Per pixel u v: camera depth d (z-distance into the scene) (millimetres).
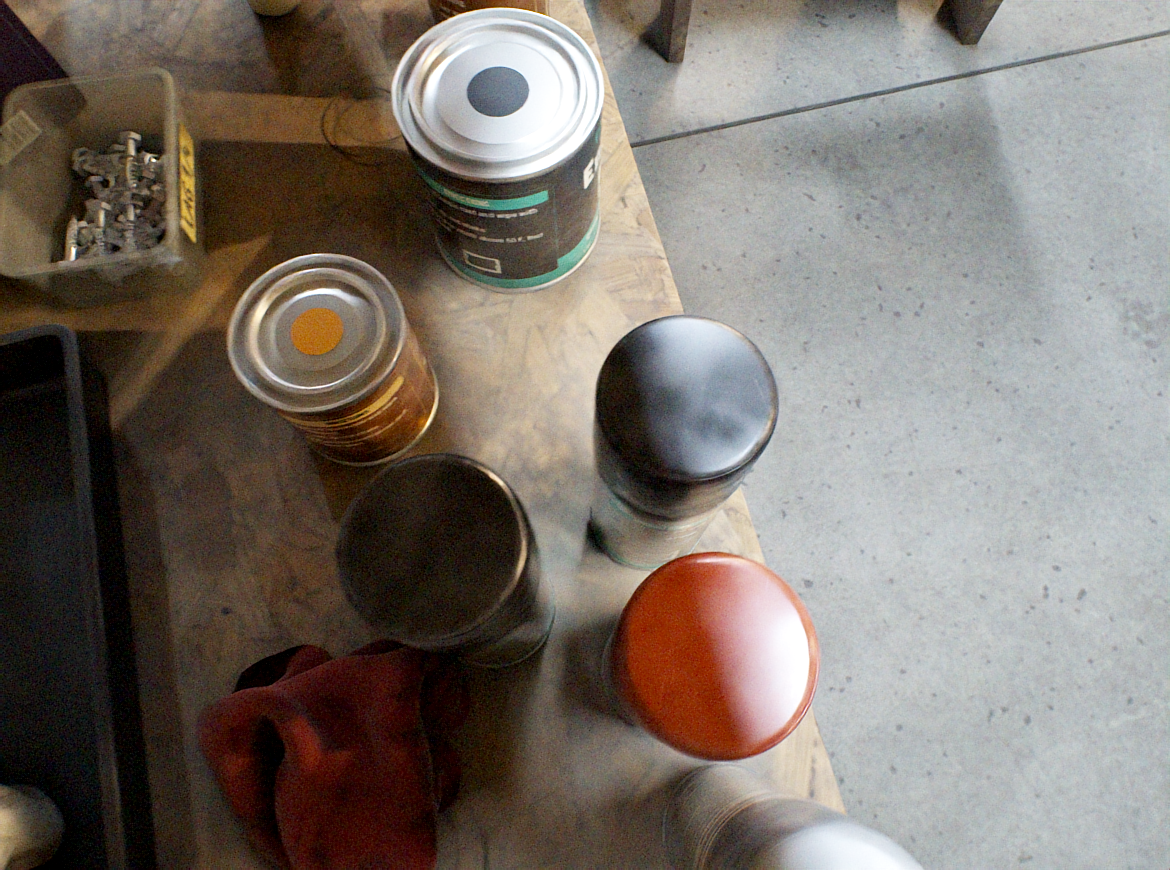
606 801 418
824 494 696
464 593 257
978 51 851
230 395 493
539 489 473
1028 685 644
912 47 853
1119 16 865
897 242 776
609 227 530
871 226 782
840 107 828
